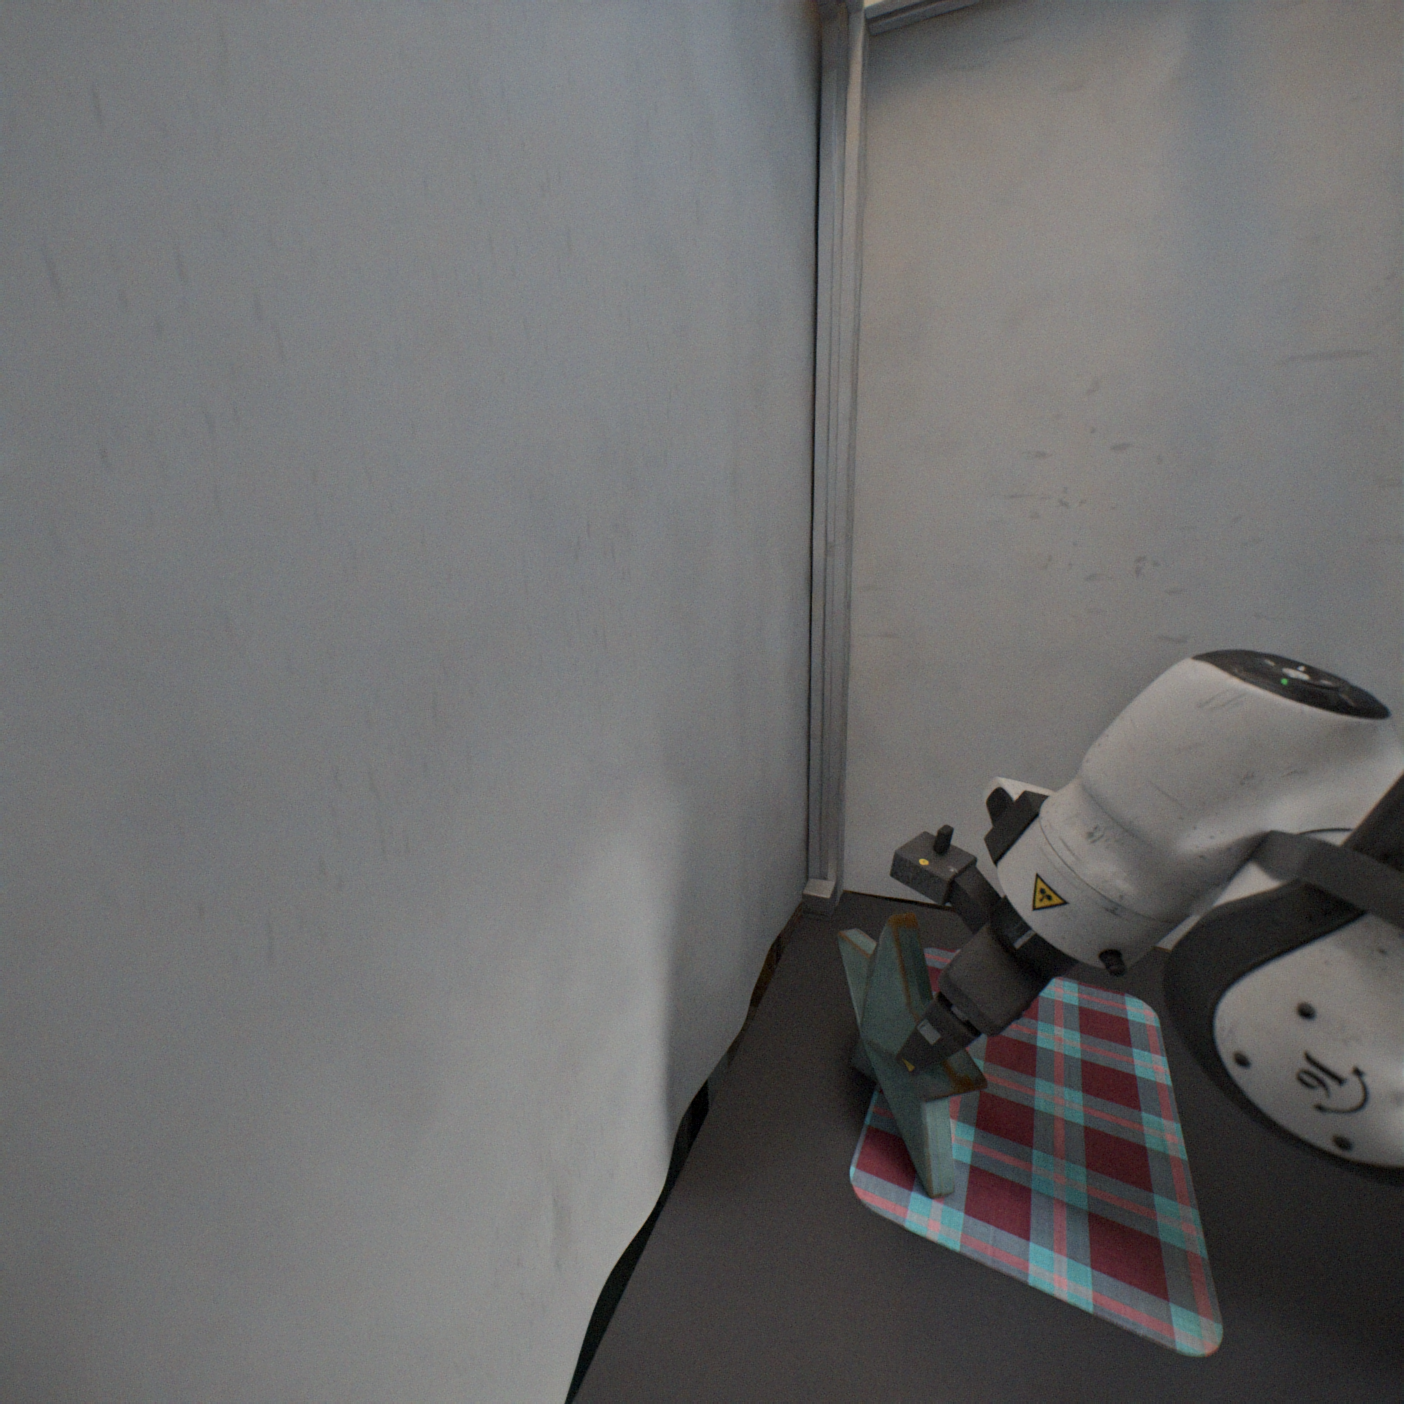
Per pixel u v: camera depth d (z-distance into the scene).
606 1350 0.421
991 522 0.758
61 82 0.156
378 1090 0.257
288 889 0.218
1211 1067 0.257
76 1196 0.179
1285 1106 0.236
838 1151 0.546
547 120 0.308
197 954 0.198
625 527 0.400
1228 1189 0.512
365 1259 0.261
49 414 0.159
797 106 0.638
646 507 0.436
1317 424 0.632
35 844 0.164
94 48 0.161
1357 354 0.612
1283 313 0.626
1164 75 0.618
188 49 0.176
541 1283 0.365
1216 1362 0.412
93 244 0.163
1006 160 0.677
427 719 0.260
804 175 0.674
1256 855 0.304
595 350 0.354
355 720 0.232
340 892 0.234
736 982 0.656
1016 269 0.695
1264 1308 0.438
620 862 0.420
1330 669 0.676
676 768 0.510
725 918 0.618
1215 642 0.703
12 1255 0.168
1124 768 0.336
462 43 0.264
